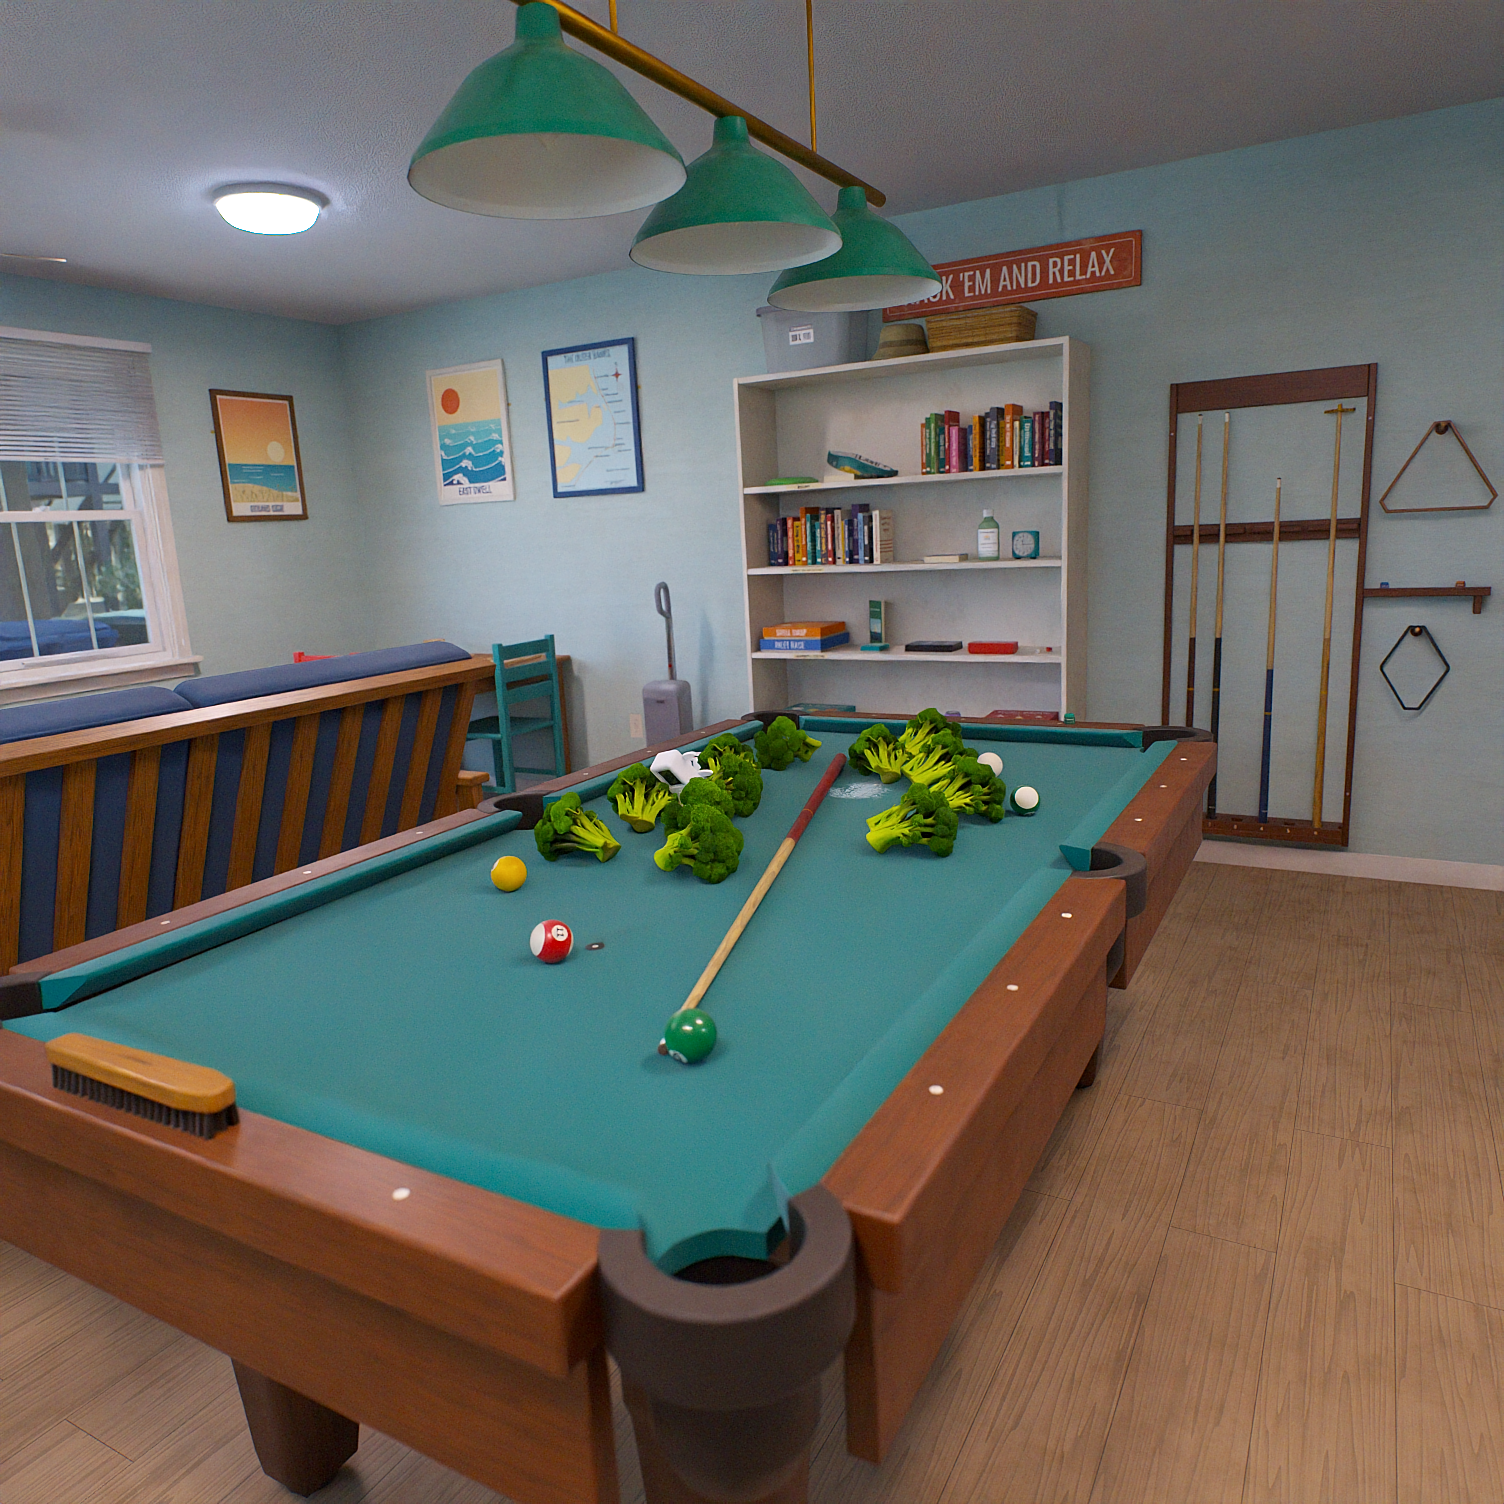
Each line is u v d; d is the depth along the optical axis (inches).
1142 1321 71.24
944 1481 60.21
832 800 88.51
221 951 62.07
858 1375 34.74
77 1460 64.64
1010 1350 69.37
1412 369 137.62
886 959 56.07
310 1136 39.05
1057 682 166.92
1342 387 141.05
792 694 189.87
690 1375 29.34
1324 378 141.83
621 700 208.67
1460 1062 101.31
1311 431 144.31
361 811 124.20
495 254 175.67
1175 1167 87.57
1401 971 121.15
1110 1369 67.42
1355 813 150.66
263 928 66.55
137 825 98.20
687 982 54.51
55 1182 45.57
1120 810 75.70
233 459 206.24
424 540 225.43
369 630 236.98
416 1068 47.06
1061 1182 86.39
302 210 140.09
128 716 94.29
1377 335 138.71
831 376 166.91
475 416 211.87
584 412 199.32
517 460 209.60
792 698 190.03
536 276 192.00
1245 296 144.99
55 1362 72.64
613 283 191.65
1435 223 133.61
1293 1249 77.31
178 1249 41.68
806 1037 48.03
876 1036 47.79
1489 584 138.08
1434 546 140.14
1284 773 154.08
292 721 109.57
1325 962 124.51
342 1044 49.70
